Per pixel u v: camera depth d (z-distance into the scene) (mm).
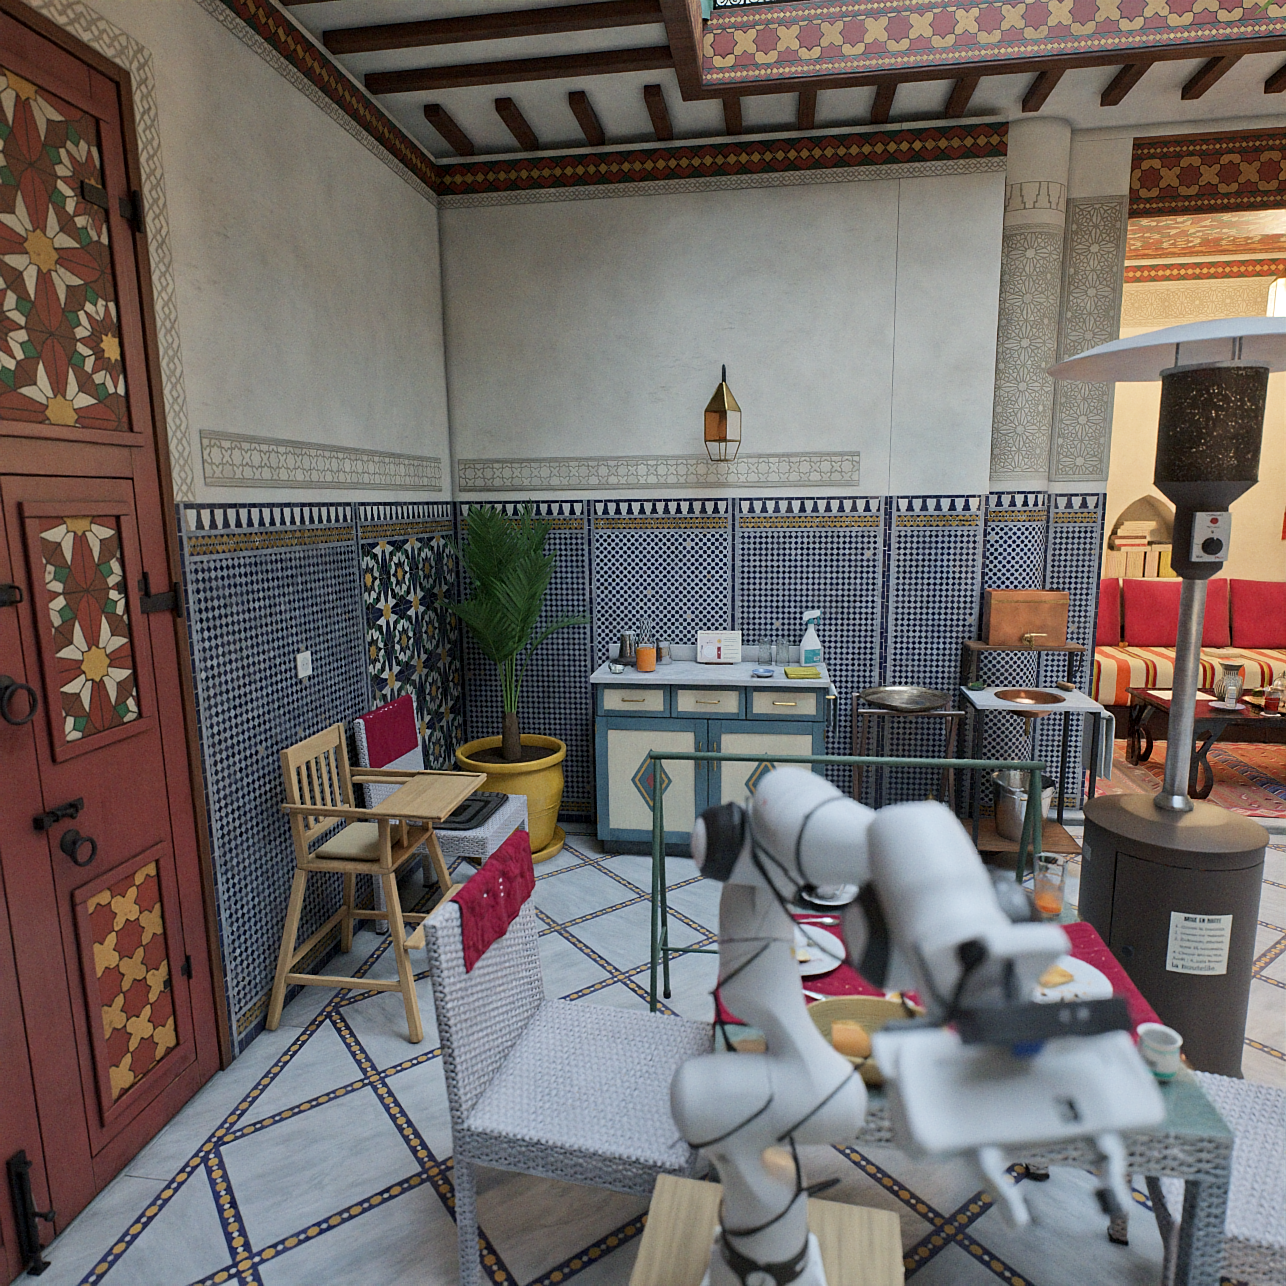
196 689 2448
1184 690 2382
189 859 2440
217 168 2515
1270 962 3123
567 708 4470
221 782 2565
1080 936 1838
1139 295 6060
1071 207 4052
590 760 4499
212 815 2526
